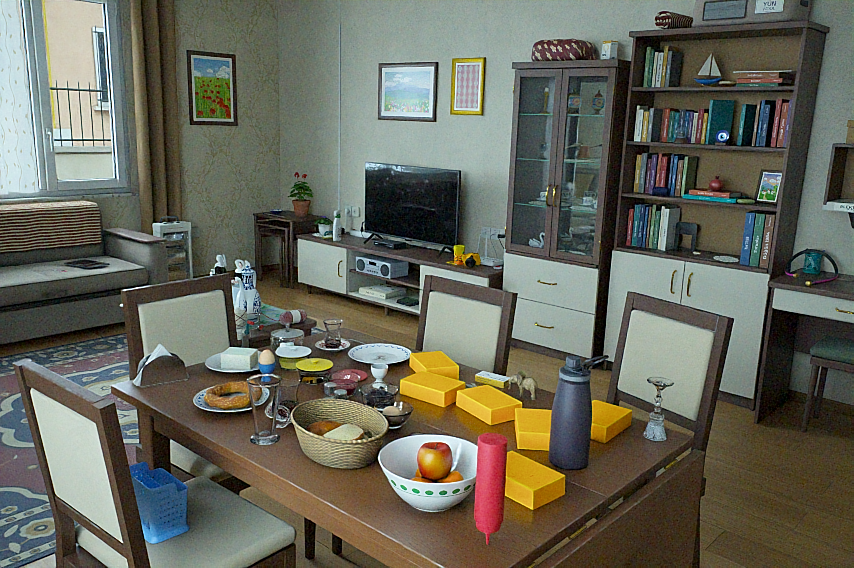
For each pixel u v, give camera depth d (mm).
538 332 4886
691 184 4367
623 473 1668
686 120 4265
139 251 5330
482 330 2598
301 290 6478
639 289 4419
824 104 3957
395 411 1855
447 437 1609
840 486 3289
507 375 4521
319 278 6158
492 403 1931
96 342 4900
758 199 4076
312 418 1810
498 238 5353
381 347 2451
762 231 3960
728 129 4173
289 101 6867
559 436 1668
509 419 1929
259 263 6734
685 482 1797
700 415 2358
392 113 6014
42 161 5564
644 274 4384
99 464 1578
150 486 1924
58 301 4818
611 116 4331
